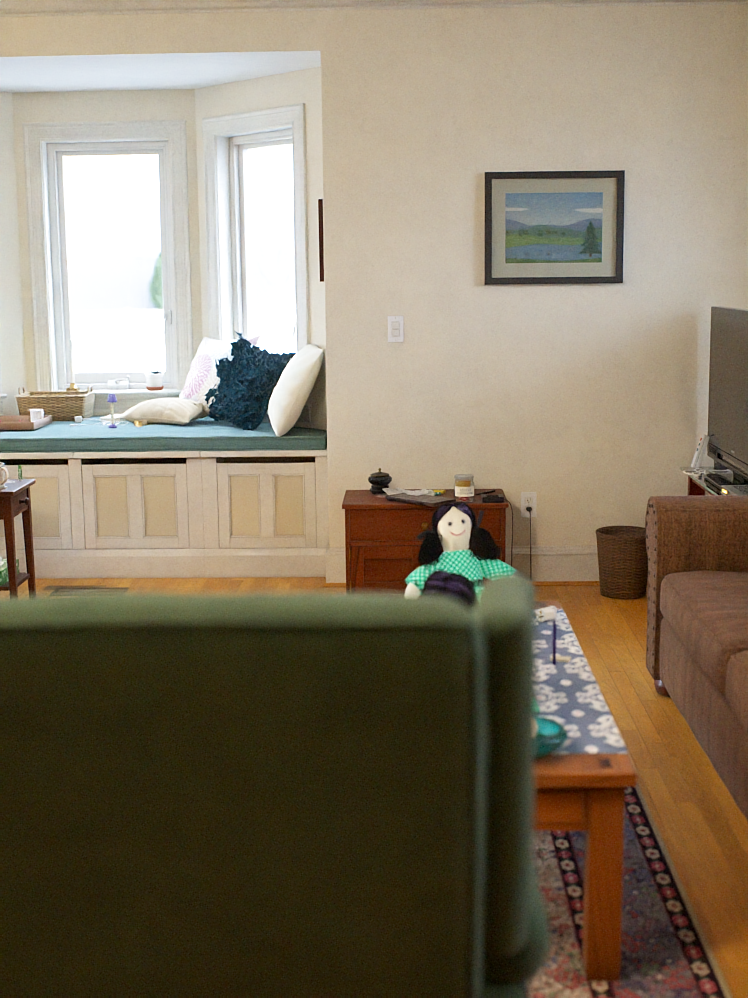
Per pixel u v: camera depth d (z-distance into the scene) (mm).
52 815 1434
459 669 1376
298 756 1404
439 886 1453
